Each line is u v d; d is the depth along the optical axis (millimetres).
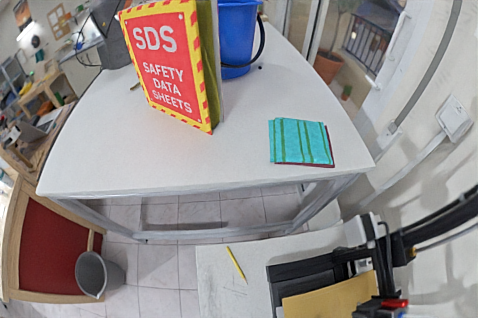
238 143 421
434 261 222
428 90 240
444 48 131
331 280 335
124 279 936
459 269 130
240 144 419
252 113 477
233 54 491
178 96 380
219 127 448
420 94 254
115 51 623
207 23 229
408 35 238
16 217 344
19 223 356
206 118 387
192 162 392
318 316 258
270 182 391
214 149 411
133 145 420
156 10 208
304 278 344
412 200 339
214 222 1191
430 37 166
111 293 863
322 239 433
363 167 389
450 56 133
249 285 377
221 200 1276
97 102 543
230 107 490
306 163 381
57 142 440
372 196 509
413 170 336
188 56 269
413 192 336
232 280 384
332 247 420
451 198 204
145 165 388
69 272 628
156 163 391
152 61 327
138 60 348
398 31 247
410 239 153
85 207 557
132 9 221
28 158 579
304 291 327
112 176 371
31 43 857
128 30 276
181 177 372
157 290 925
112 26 516
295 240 435
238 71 559
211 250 423
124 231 849
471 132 135
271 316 333
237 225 1182
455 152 191
